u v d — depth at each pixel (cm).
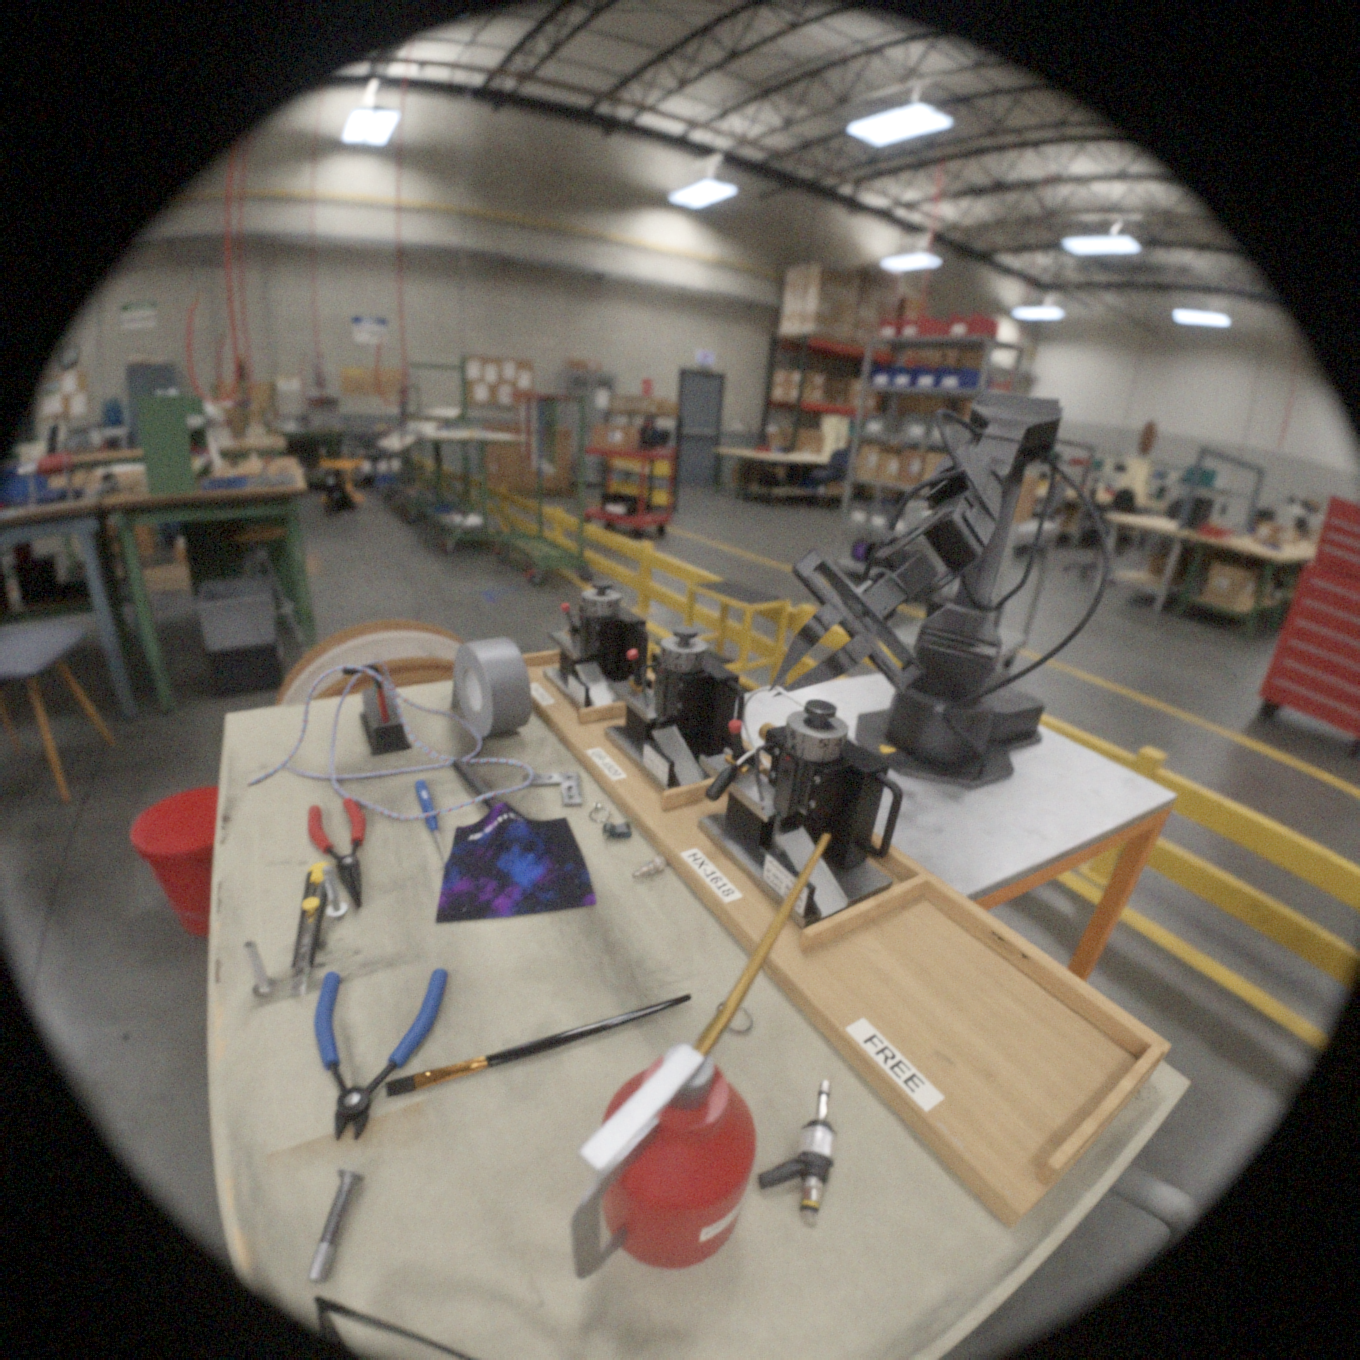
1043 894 181.6
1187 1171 102.2
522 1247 28.1
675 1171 25.1
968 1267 27.9
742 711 64.5
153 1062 108.9
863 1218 30.5
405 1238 27.7
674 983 44.6
